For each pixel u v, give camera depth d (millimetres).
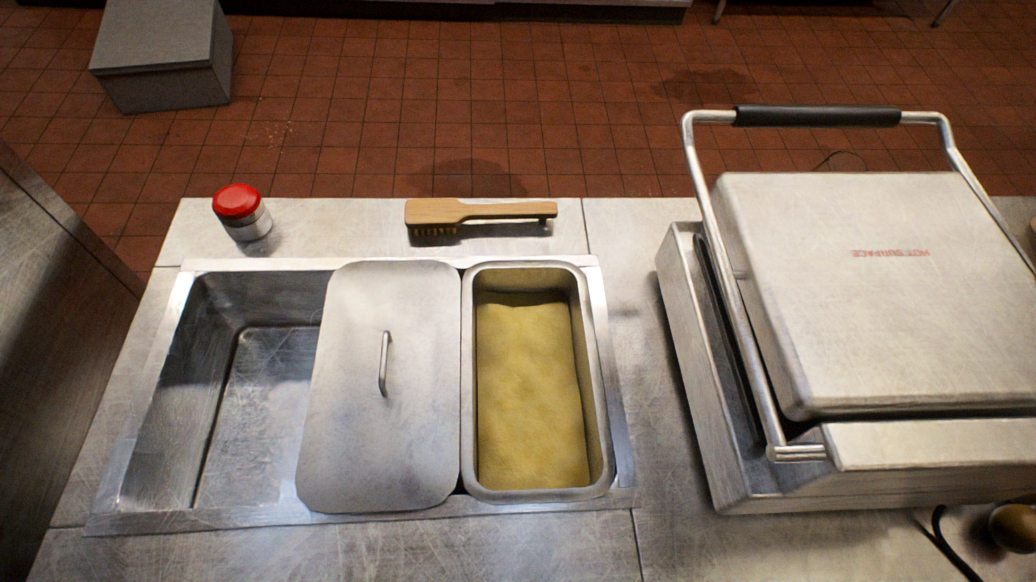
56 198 647
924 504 568
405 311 685
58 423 643
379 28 2588
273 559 533
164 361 639
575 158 2166
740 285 528
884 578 557
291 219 773
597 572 543
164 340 653
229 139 2109
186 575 522
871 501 536
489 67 2469
